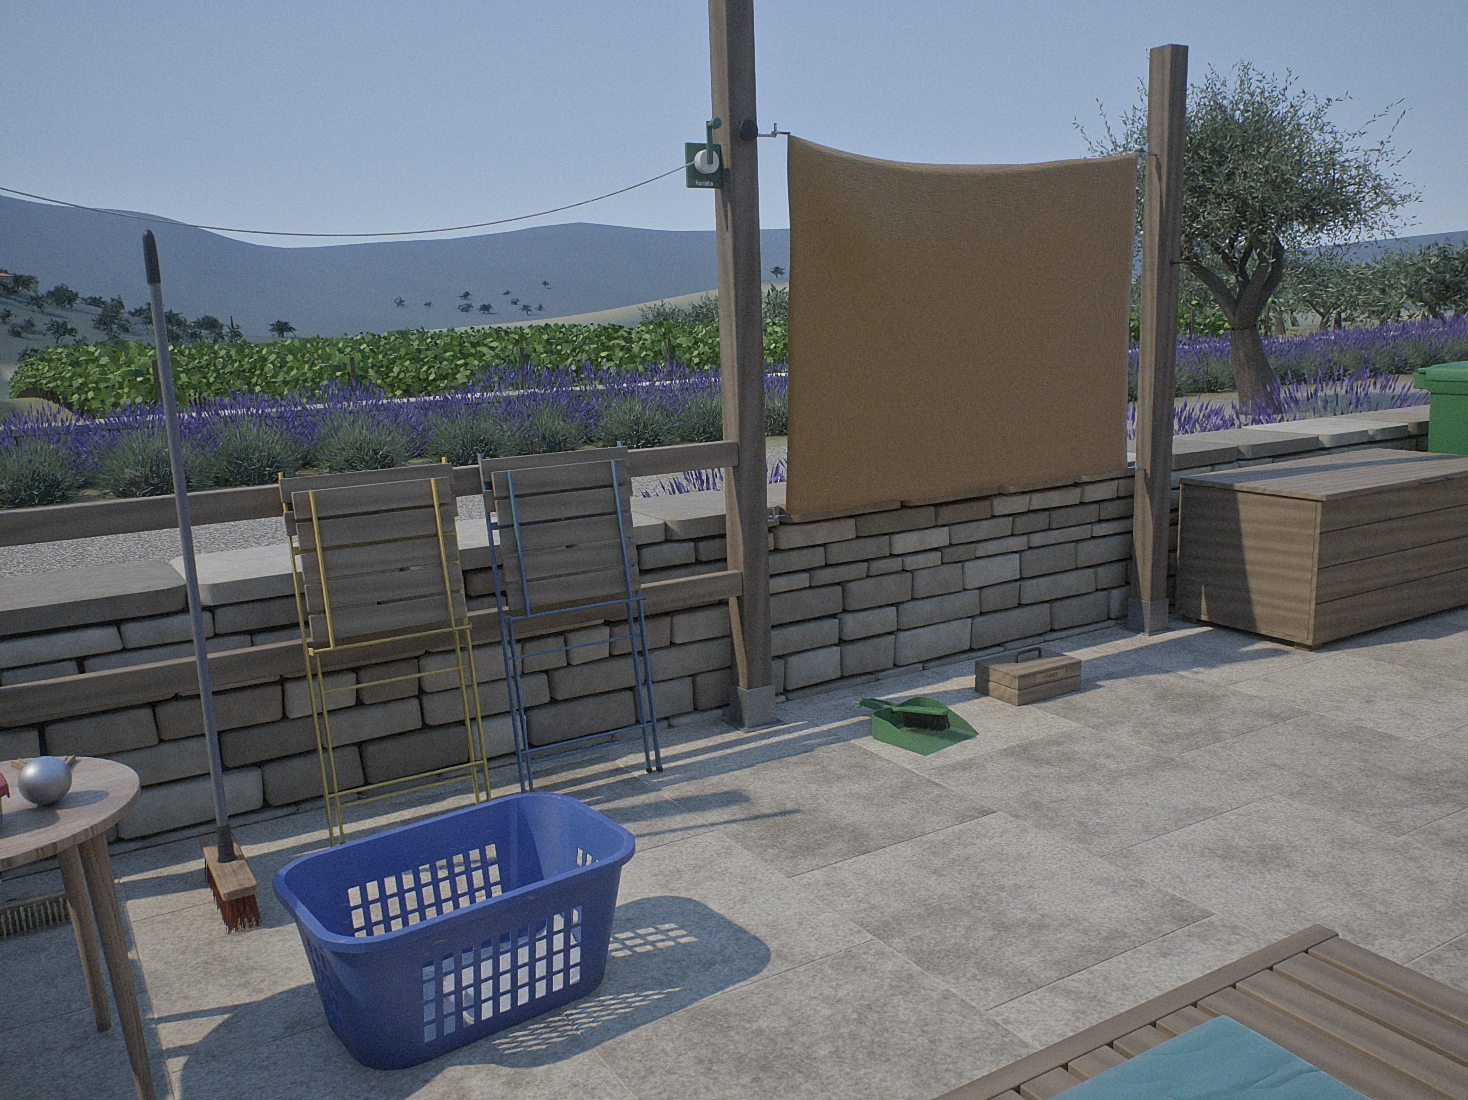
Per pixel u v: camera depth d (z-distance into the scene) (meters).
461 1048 2.052
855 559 3.843
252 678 2.807
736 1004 2.154
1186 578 4.488
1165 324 4.189
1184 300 35.266
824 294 3.499
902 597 3.964
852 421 3.622
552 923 2.095
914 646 4.027
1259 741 3.321
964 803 2.979
